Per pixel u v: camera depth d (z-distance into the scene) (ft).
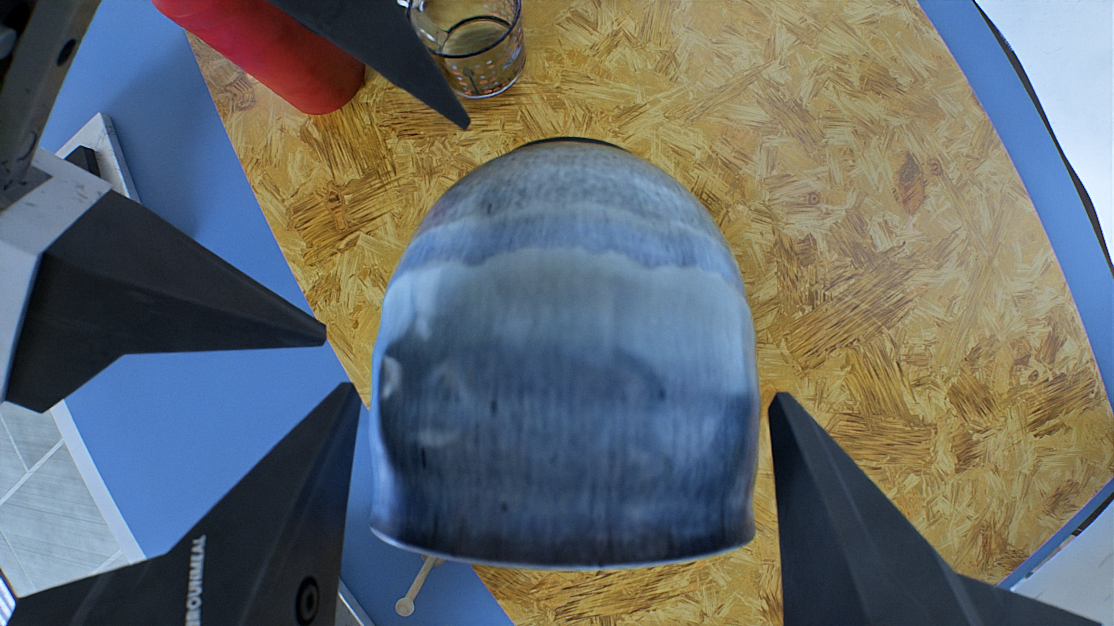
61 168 0.284
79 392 1.376
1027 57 1.348
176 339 0.300
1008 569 1.380
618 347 0.273
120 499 1.377
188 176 1.376
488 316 0.282
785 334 1.376
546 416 0.262
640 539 0.255
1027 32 1.294
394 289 0.336
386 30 0.272
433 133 1.372
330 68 1.187
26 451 3.829
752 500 0.329
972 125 1.376
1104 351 1.386
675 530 0.263
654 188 0.332
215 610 0.178
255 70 1.038
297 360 1.378
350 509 1.380
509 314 0.279
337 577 0.273
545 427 0.261
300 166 1.371
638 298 0.285
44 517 3.832
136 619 0.167
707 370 0.290
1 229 0.207
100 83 1.374
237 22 0.845
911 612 0.183
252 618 0.183
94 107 1.374
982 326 1.378
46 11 0.199
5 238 0.206
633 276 0.287
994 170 1.377
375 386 0.333
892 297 1.376
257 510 0.225
